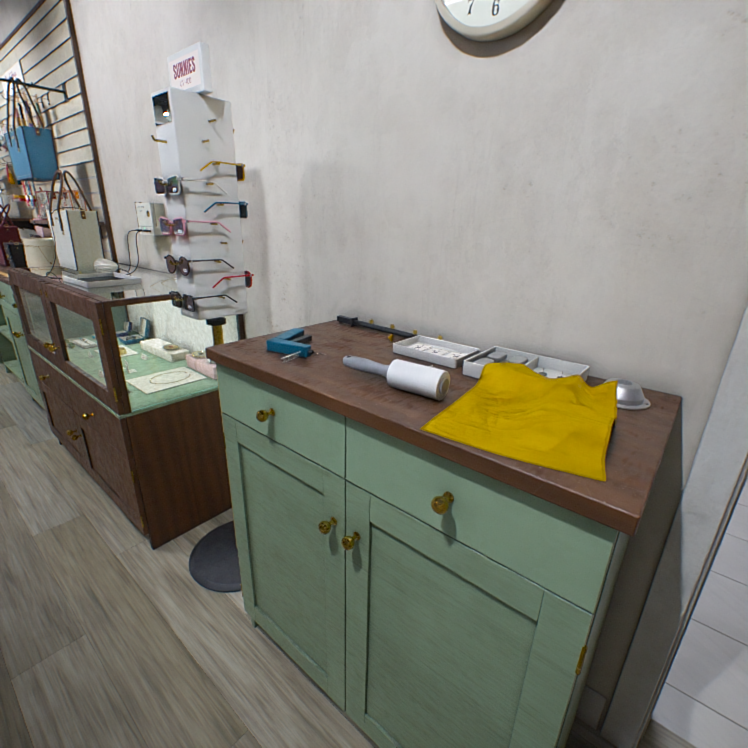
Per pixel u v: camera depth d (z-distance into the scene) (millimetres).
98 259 1789
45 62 2241
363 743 1008
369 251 1140
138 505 1491
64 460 2142
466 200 925
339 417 731
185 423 1553
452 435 586
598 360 830
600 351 824
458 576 652
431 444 590
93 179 2213
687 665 1210
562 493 480
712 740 1031
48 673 1143
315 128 1155
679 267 709
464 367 822
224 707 1075
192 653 1207
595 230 777
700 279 695
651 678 912
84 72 2004
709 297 694
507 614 607
